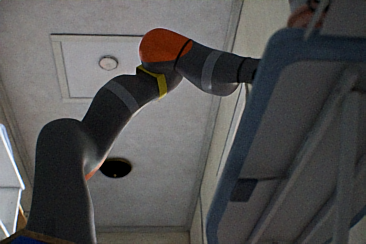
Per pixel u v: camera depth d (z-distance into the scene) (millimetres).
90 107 1490
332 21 597
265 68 658
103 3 2848
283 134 791
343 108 684
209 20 3000
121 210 5197
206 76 1437
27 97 3540
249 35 2664
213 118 3831
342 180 685
